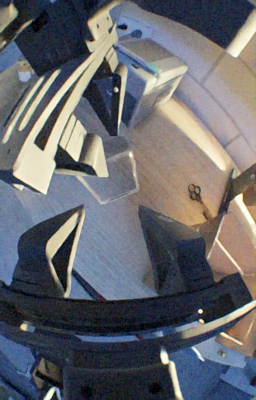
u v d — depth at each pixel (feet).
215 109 1.655
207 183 1.542
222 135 1.833
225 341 0.973
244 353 0.677
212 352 1.049
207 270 0.229
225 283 0.210
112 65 0.338
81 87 0.247
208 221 0.826
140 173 1.310
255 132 1.414
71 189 1.095
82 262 0.990
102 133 1.298
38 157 0.183
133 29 1.347
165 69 1.000
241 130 1.562
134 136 1.393
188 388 3.024
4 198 1.202
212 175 1.604
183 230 0.291
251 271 0.849
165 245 0.291
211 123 1.840
